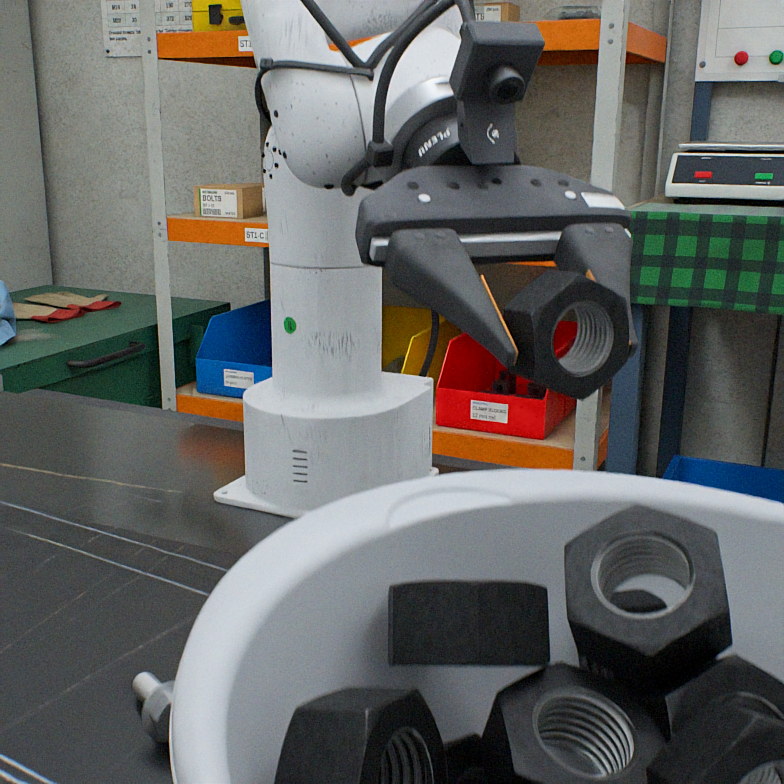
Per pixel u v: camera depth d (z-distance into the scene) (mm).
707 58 1857
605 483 368
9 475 778
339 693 276
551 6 2002
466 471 794
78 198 2605
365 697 267
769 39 1808
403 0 580
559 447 1735
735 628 360
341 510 338
